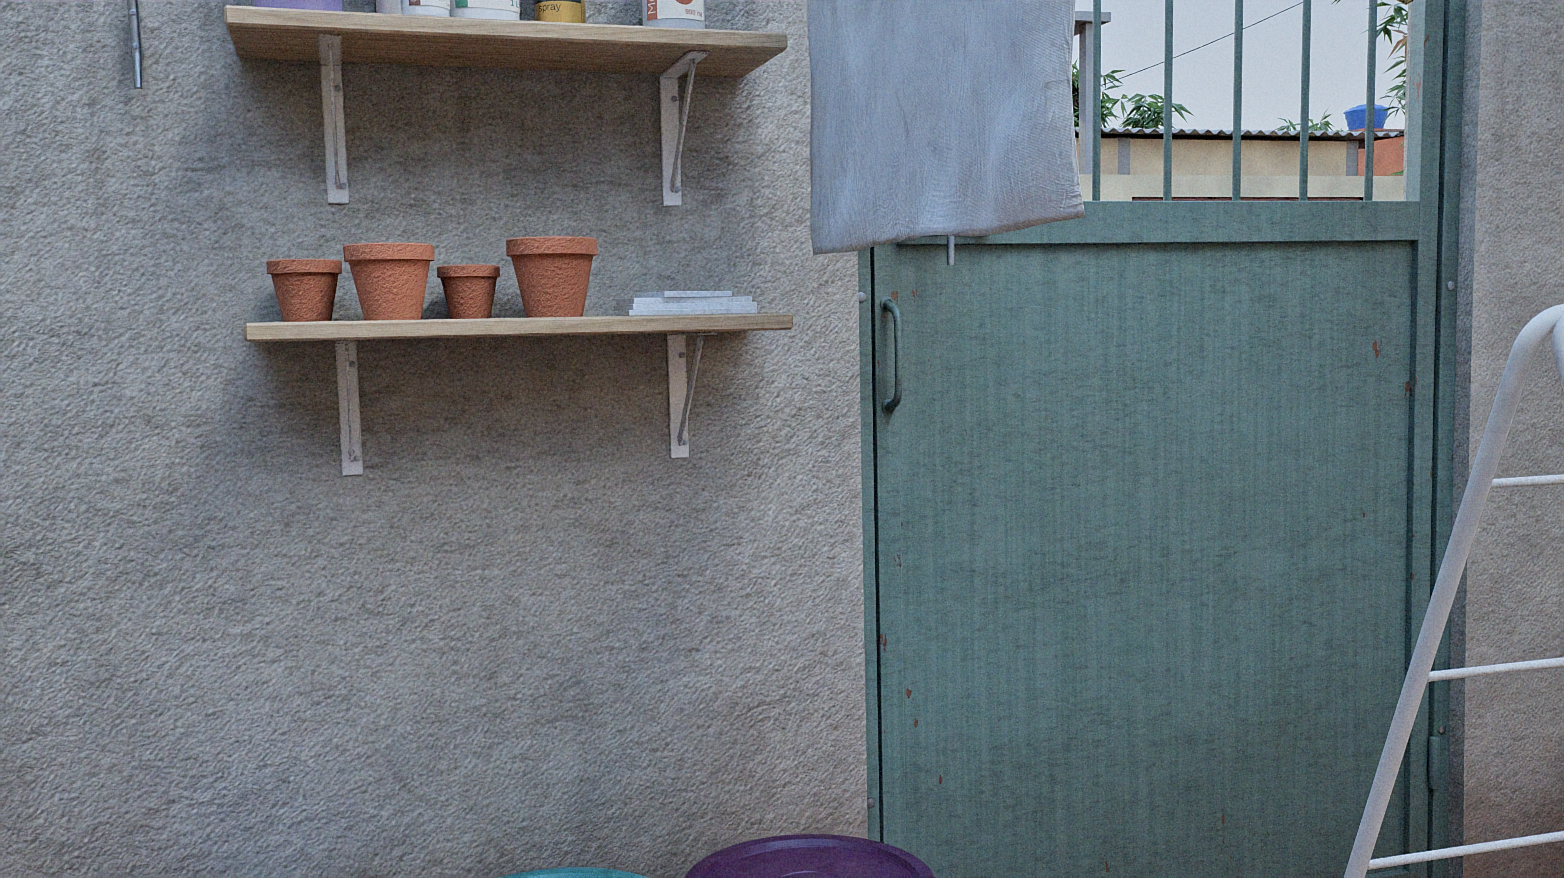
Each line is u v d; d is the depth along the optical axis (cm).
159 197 157.1
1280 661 213.5
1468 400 215.0
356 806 168.8
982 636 197.9
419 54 157.8
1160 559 205.8
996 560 197.6
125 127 155.6
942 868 198.8
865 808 189.3
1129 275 200.5
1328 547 214.6
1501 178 213.1
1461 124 213.7
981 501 196.2
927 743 196.6
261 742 164.9
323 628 166.0
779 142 178.4
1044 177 113.4
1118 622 204.4
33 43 152.4
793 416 181.8
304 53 156.3
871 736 192.0
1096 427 200.9
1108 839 206.7
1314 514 213.4
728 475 179.7
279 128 160.3
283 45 151.8
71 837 159.6
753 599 182.1
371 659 168.0
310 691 166.1
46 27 152.6
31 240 153.7
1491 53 210.7
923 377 192.1
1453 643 220.3
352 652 167.2
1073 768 204.0
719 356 178.1
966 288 193.0
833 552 185.0
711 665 181.0
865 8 151.5
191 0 156.6
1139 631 205.6
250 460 162.1
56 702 158.0
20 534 155.6
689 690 180.4
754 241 178.4
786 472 182.1
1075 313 198.4
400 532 167.8
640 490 176.4
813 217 167.3
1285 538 212.1
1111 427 201.6
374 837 169.7
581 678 175.9
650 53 159.5
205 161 158.3
